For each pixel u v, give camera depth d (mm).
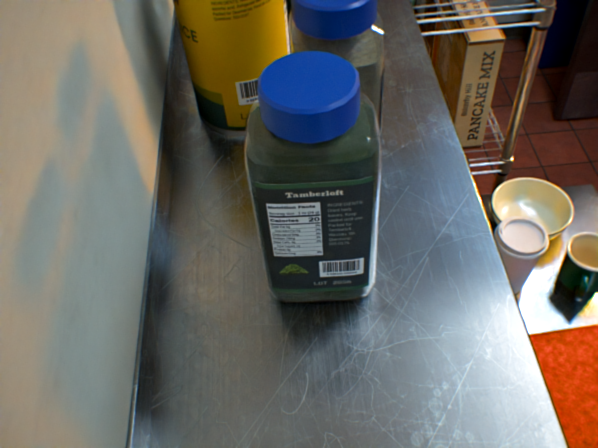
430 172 615
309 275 490
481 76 1276
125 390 426
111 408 393
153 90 607
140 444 435
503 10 3160
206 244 574
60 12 370
